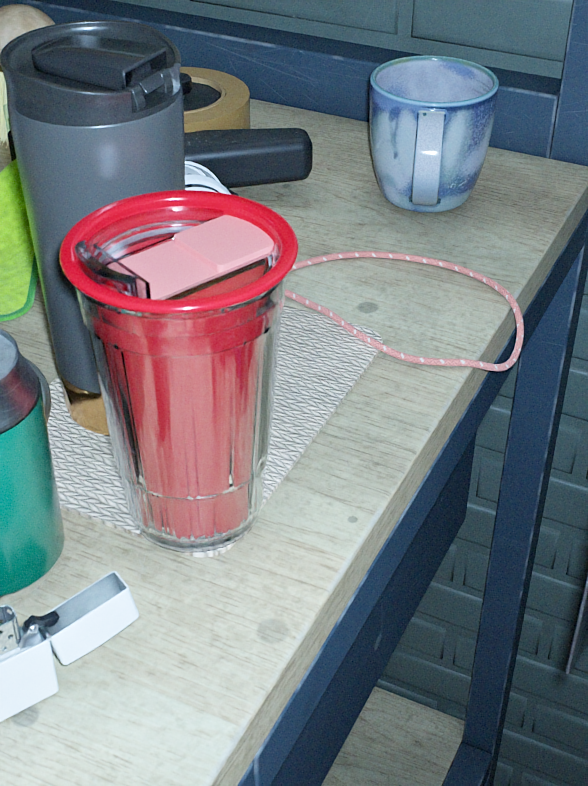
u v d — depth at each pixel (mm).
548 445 1068
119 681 491
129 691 487
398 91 840
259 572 543
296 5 986
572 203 846
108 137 509
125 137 511
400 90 841
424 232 809
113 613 481
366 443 621
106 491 585
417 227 815
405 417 639
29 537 504
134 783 451
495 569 1185
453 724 1384
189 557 551
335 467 605
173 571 544
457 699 1398
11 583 510
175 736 469
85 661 500
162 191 523
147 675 494
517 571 1172
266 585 536
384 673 1435
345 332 702
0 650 454
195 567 546
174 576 541
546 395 1037
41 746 465
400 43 967
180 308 445
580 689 1289
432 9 934
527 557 1156
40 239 556
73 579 539
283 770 706
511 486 1114
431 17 938
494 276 761
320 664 551
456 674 1375
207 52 1000
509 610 1208
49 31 550
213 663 499
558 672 1292
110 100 500
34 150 520
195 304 446
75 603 482
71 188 524
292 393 652
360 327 707
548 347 1008
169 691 487
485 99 774
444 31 940
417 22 946
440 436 652
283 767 704
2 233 788
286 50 964
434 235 806
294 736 544
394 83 834
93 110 501
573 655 710
